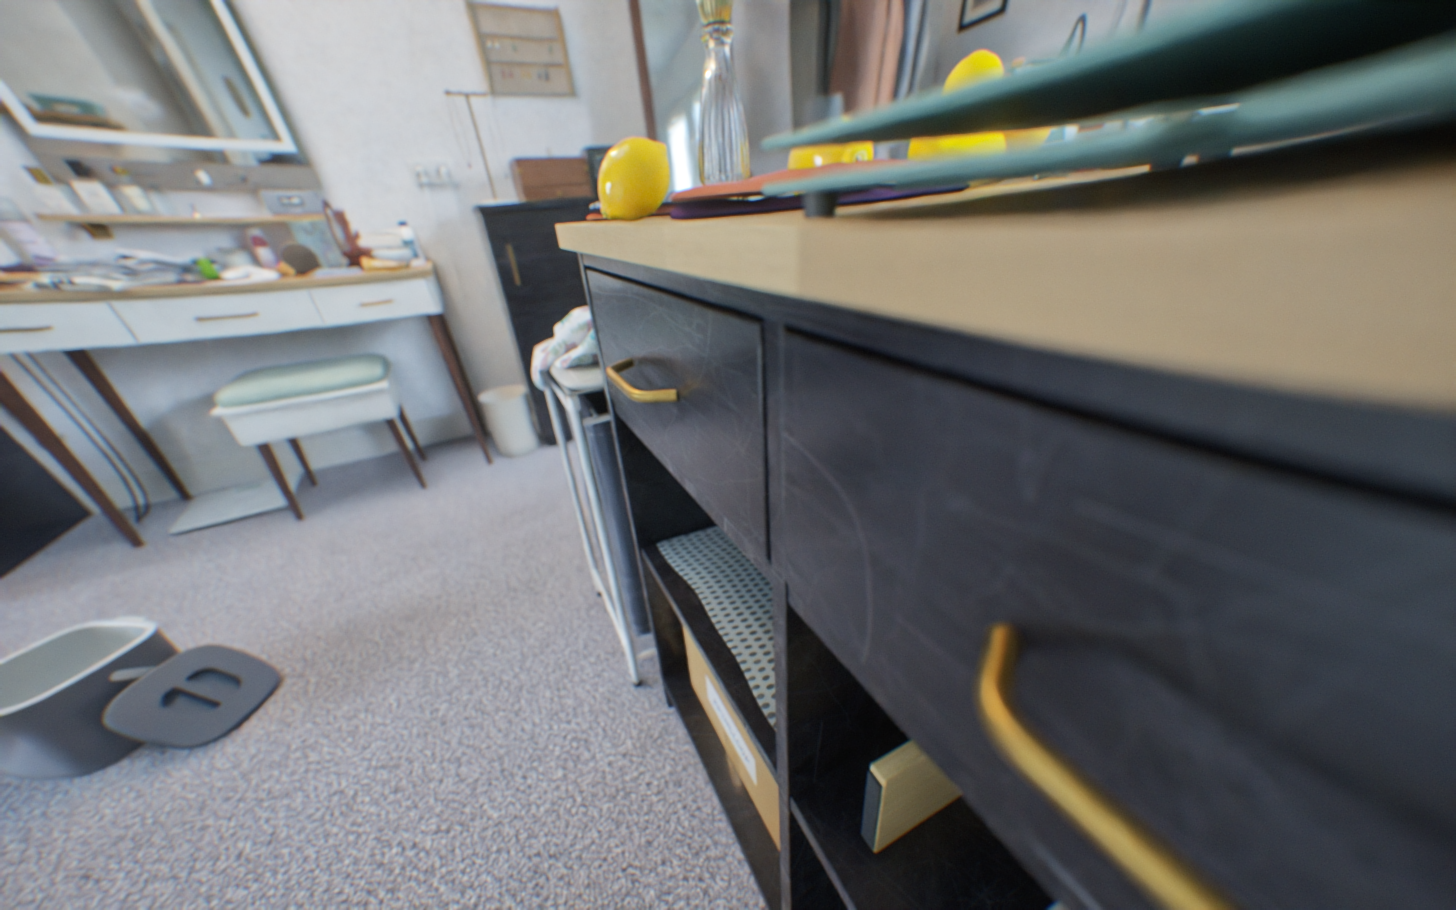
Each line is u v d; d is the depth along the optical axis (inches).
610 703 39.87
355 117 70.02
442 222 78.29
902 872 15.71
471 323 85.55
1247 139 5.10
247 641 49.69
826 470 9.51
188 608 54.96
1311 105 3.48
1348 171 4.71
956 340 6.08
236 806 35.81
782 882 21.79
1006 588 6.49
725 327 11.72
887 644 9.29
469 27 71.30
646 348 17.93
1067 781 4.97
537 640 46.40
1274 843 4.82
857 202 12.94
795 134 7.76
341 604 53.23
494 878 30.26
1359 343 3.11
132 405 72.82
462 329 85.34
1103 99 7.12
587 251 19.28
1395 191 3.13
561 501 68.62
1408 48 8.65
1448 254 2.84
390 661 45.68
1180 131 3.60
